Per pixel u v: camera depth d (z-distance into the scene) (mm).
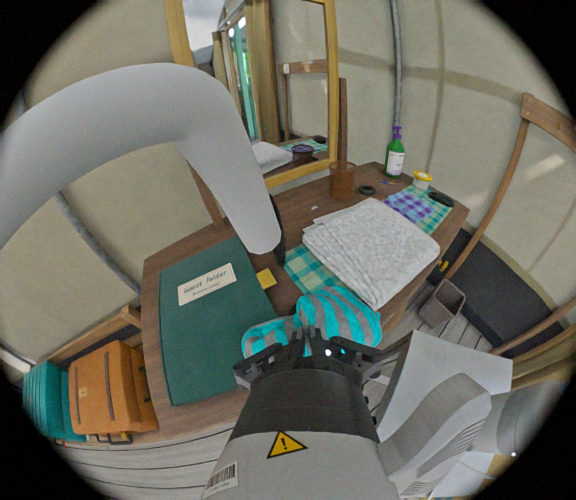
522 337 319
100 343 508
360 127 648
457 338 705
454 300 747
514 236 381
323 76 343
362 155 761
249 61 248
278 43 237
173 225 497
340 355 152
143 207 410
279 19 187
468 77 257
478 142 396
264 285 314
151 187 393
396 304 270
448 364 203
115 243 408
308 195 551
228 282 326
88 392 216
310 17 198
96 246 331
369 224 373
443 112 465
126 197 364
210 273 347
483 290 608
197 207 515
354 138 669
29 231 155
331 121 452
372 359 112
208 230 489
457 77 299
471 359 188
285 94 344
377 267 293
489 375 146
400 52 398
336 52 291
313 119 430
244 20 166
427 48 304
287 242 413
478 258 608
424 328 821
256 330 247
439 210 432
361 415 51
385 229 356
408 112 615
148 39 139
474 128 379
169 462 358
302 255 378
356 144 695
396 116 655
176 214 485
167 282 341
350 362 132
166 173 398
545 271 234
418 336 260
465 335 695
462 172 539
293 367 111
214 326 264
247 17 162
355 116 600
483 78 203
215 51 200
